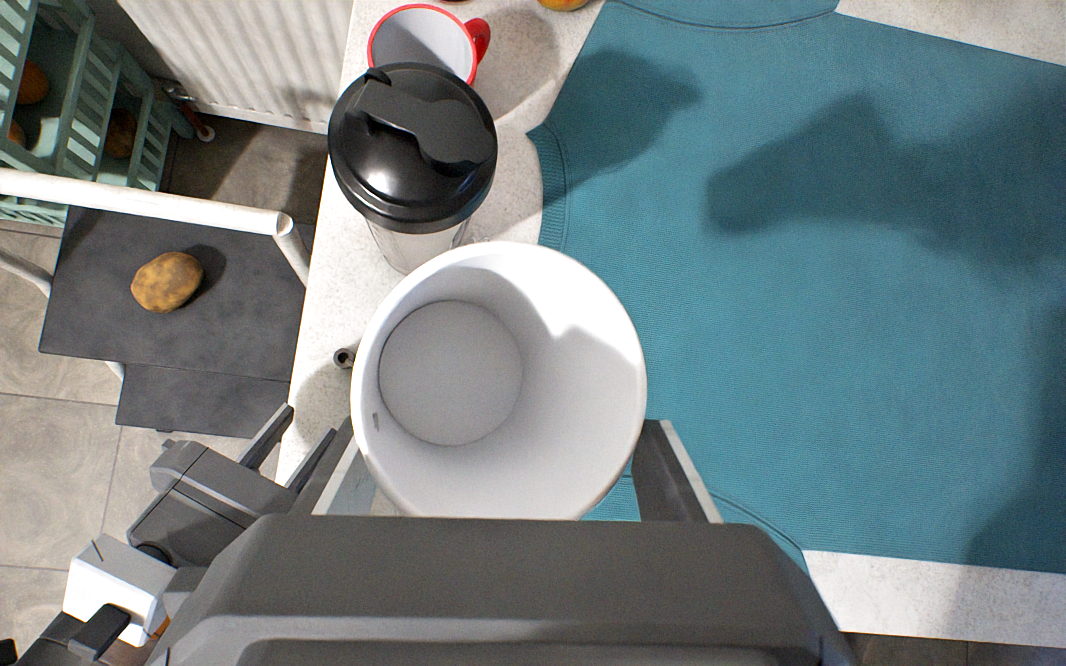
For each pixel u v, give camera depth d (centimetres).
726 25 57.5
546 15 55.3
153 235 81.3
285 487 37.4
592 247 53.2
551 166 53.4
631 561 10.0
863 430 55.5
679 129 55.7
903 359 56.8
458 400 23.4
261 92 105.7
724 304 54.6
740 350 54.4
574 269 15.7
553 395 21.4
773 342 55.0
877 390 56.1
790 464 54.0
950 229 59.1
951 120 60.3
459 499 17.6
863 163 58.3
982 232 59.6
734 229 55.5
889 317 57.1
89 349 78.7
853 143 58.3
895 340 56.9
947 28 61.9
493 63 54.0
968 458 56.8
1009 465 57.4
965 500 56.4
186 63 99.0
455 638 8.8
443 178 31.6
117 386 121.8
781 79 57.8
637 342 16.3
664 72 56.0
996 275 59.3
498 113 53.6
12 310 120.3
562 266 15.7
